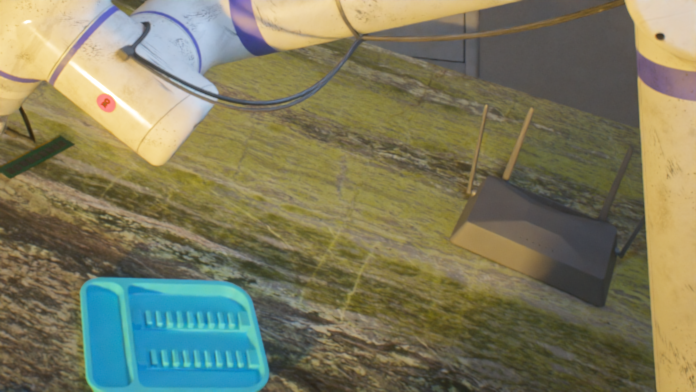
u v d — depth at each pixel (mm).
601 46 3571
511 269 1883
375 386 1595
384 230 1891
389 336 1684
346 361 1622
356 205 1930
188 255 1731
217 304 1652
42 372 1484
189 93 1180
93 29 1204
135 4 2329
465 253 1890
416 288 1787
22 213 1727
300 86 2208
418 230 1912
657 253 1098
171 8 1298
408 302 1756
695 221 1048
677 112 1022
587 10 1182
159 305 1624
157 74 1187
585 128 2324
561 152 2225
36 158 1836
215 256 1742
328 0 1253
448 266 1851
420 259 1849
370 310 1721
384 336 1681
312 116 2129
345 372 1604
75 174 1831
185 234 1769
